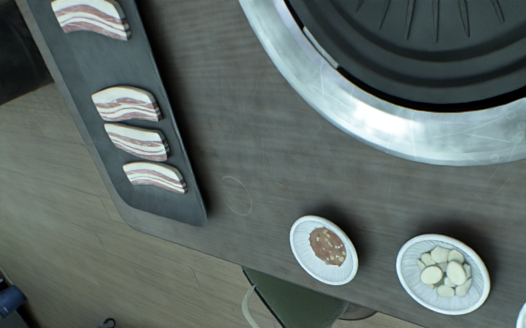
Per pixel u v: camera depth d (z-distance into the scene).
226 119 0.520
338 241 0.520
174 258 2.459
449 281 0.451
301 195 0.523
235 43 0.447
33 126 2.502
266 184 0.548
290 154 0.494
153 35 0.508
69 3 0.539
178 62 0.510
